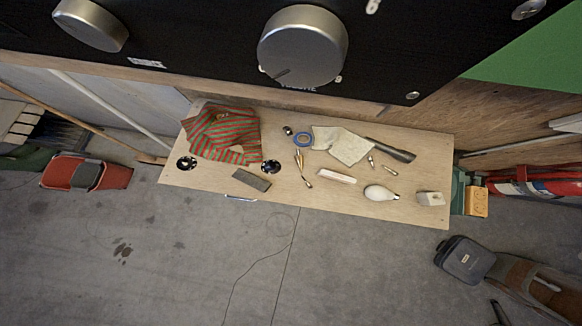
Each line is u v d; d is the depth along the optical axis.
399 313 1.203
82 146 1.470
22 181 1.400
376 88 0.114
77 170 1.159
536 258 1.286
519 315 1.203
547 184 0.701
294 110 0.611
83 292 1.223
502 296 1.229
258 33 0.087
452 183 0.679
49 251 1.283
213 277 1.248
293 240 1.308
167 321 1.186
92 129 0.882
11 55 0.157
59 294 1.220
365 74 0.104
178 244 1.298
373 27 0.075
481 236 1.320
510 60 0.167
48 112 1.153
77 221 1.332
